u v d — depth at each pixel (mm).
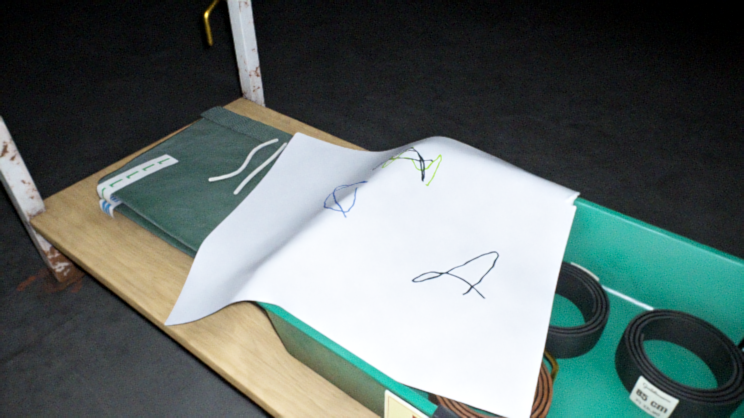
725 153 1009
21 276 782
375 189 591
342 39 1407
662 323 526
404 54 1338
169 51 1354
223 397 635
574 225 585
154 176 700
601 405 491
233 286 519
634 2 1596
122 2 1609
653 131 1068
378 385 434
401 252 562
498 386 459
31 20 1504
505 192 599
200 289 559
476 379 466
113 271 623
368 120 1104
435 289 533
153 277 615
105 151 1021
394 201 593
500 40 1399
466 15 1528
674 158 998
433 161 630
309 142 753
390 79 1239
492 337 494
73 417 618
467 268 555
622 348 506
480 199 604
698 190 927
